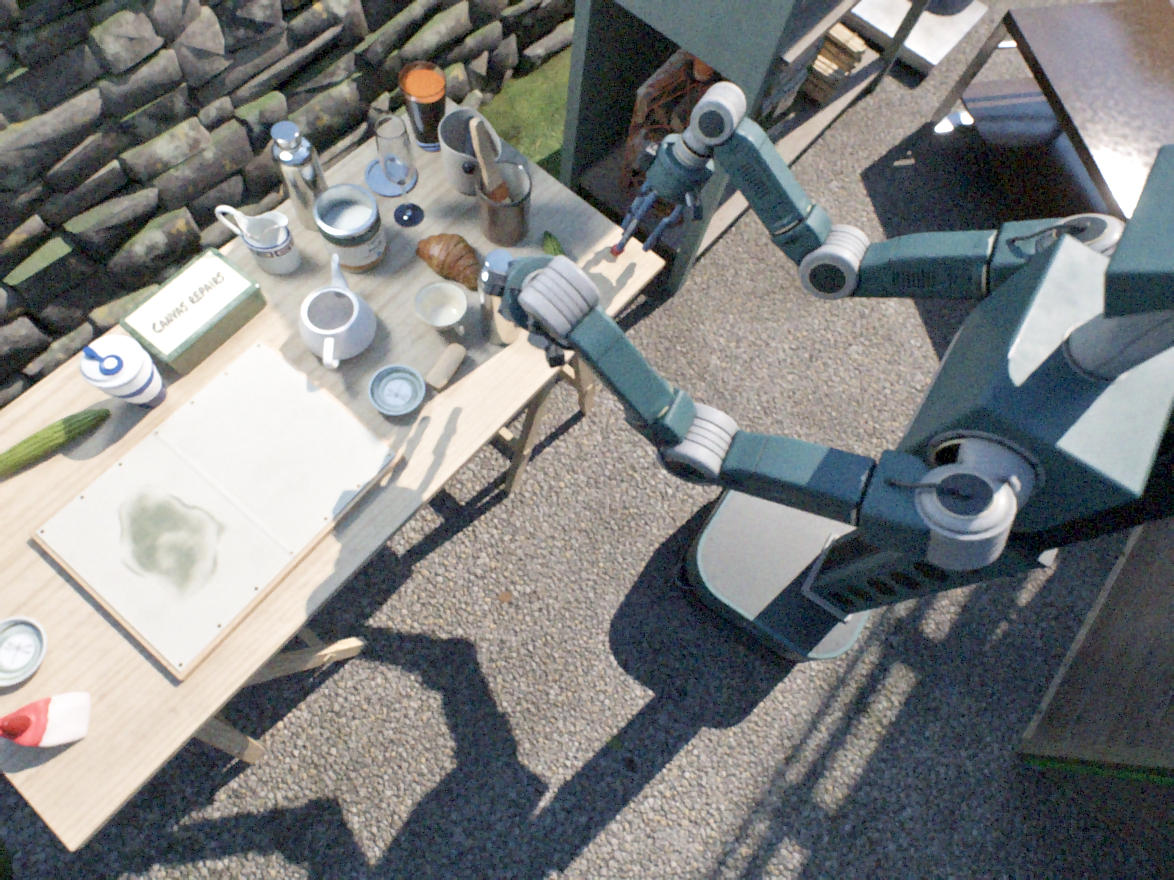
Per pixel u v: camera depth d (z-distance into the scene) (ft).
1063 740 5.481
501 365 3.953
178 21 4.909
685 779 5.592
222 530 3.423
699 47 4.916
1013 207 8.043
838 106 7.808
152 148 5.273
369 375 3.862
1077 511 2.561
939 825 5.631
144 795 5.236
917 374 7.130
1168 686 4.978
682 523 6.352
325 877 5.148
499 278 2.756
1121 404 2.461
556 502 6.321
